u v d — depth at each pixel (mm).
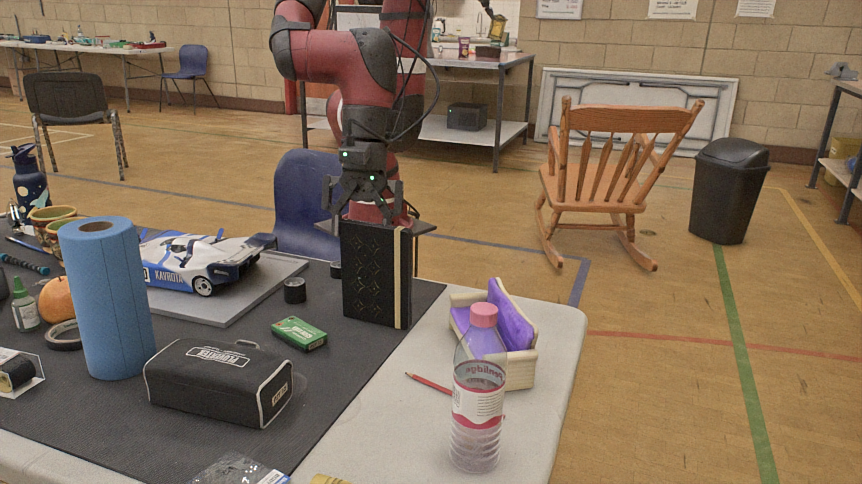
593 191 3103
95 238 783
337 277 1204
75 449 729
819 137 5386
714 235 3516
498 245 3399
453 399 697
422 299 1132
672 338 2467
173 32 7505
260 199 4089
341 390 856
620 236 3487
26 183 1402
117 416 790
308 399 835
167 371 781
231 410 771
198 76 7600
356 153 887
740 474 1743
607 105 2672
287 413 805
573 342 1006
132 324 851
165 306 1054
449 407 833
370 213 1515
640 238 3570
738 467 1770
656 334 2495
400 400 845
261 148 5547
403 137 1271
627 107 2663
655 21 5538
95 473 699
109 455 721
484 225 3713
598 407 2022
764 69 5356
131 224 833
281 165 2151
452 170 4970
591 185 3292
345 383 873
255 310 1074
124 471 697
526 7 5898
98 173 4597
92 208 3819
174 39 7537
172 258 1127
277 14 967
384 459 733
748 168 3282
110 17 7776
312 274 1225
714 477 1729
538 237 3540
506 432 786
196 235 1241
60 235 787
